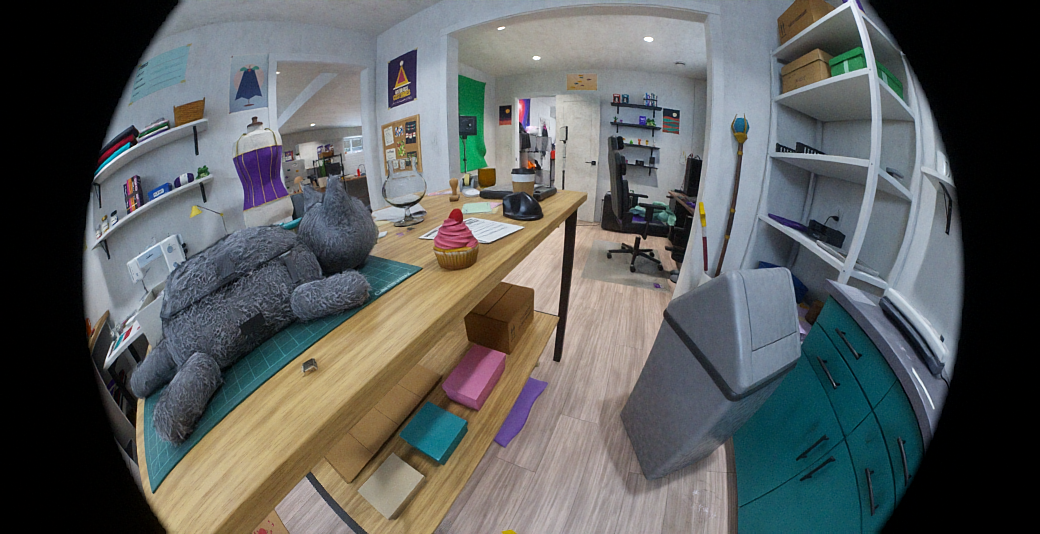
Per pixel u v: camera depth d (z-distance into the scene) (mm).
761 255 1134
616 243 2986
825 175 622
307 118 3277
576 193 909
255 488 56
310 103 2175
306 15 689
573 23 1550
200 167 554
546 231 519
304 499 471
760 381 378
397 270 322
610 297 1896
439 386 800
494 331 927
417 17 1231
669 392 641
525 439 906
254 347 155
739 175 968
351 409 144
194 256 112
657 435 667
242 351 141
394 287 287
